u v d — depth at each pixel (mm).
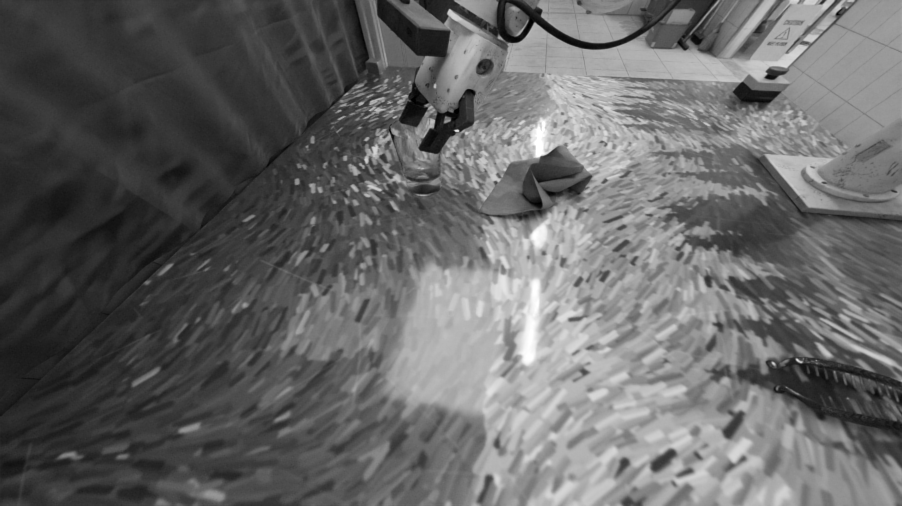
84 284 351
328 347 335
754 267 402
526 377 312
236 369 320
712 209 479
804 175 507
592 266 406
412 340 339
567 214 474
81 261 345
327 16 679
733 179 530
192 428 284
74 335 342
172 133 407
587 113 700
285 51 582
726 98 747
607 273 398
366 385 308
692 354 326
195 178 447
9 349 298
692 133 636
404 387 306
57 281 327
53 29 285
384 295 379
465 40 297
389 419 287
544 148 602
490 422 285
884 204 463
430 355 328
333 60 739
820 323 348
